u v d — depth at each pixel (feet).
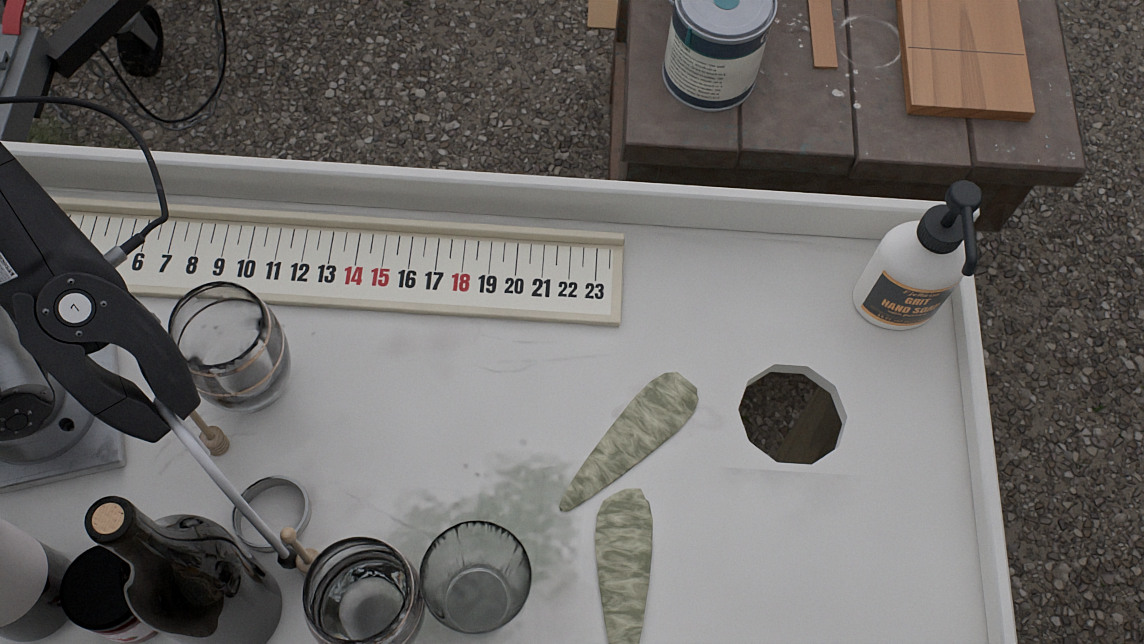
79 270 2.174
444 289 3.358
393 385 3.245
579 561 3.033
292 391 3.227
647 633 2.954
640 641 2.944
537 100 7.315
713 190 3.344
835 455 3.191
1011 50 4.121
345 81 7.336
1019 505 6.192
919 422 3.243
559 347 3.314
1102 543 6.110
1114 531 6.142
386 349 3.294
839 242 3.504
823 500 3.130
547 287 3.372
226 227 3.430
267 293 3.335
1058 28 4.256
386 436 3.175
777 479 3.154
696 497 3.123
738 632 2.962
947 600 3.017
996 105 4.007
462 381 3.257
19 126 5.441
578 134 7.205
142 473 3.105
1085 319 6.720
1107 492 6.241
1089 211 7.063
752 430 6.340
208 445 3.057
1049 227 7.001
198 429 3.167
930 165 3.968
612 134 6.426
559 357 3.300
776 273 3.448
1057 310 6.742
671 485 3.136
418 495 3.101
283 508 3.074
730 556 3.052
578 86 7.375
